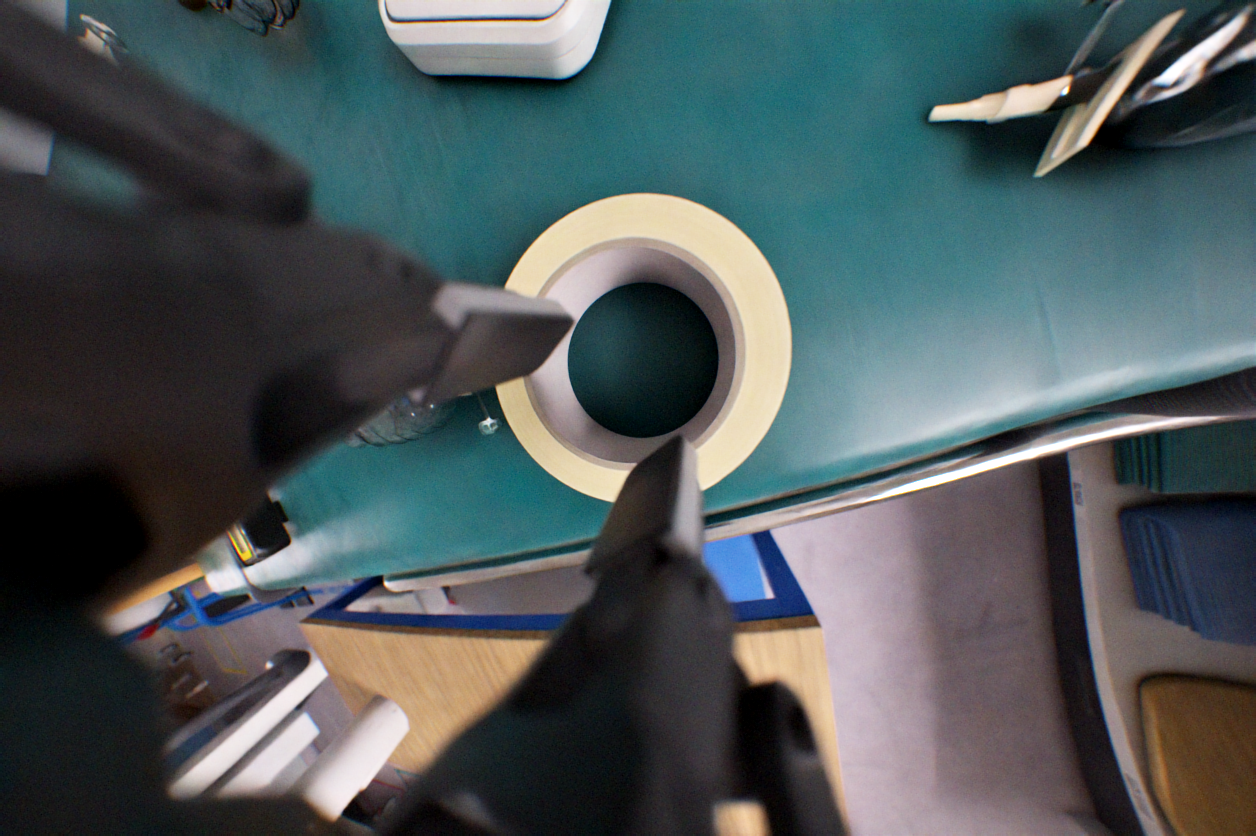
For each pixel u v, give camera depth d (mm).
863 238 98
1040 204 82
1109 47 73
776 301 78
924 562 654
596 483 103
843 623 735
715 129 103
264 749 556
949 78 81
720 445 89
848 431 113
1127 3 71
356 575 227
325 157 149
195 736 2194
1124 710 503
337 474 198
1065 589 556
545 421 103
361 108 137
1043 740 657
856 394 109
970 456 147
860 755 804
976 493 597
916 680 713
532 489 155
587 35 93
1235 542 381
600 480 102
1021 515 578
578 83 110
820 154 96
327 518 214
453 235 138
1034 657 624
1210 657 456
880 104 88
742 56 95
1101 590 471
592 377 135
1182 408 91
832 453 116
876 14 82
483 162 127
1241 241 74
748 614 272
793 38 89
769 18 90
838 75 89
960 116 80
